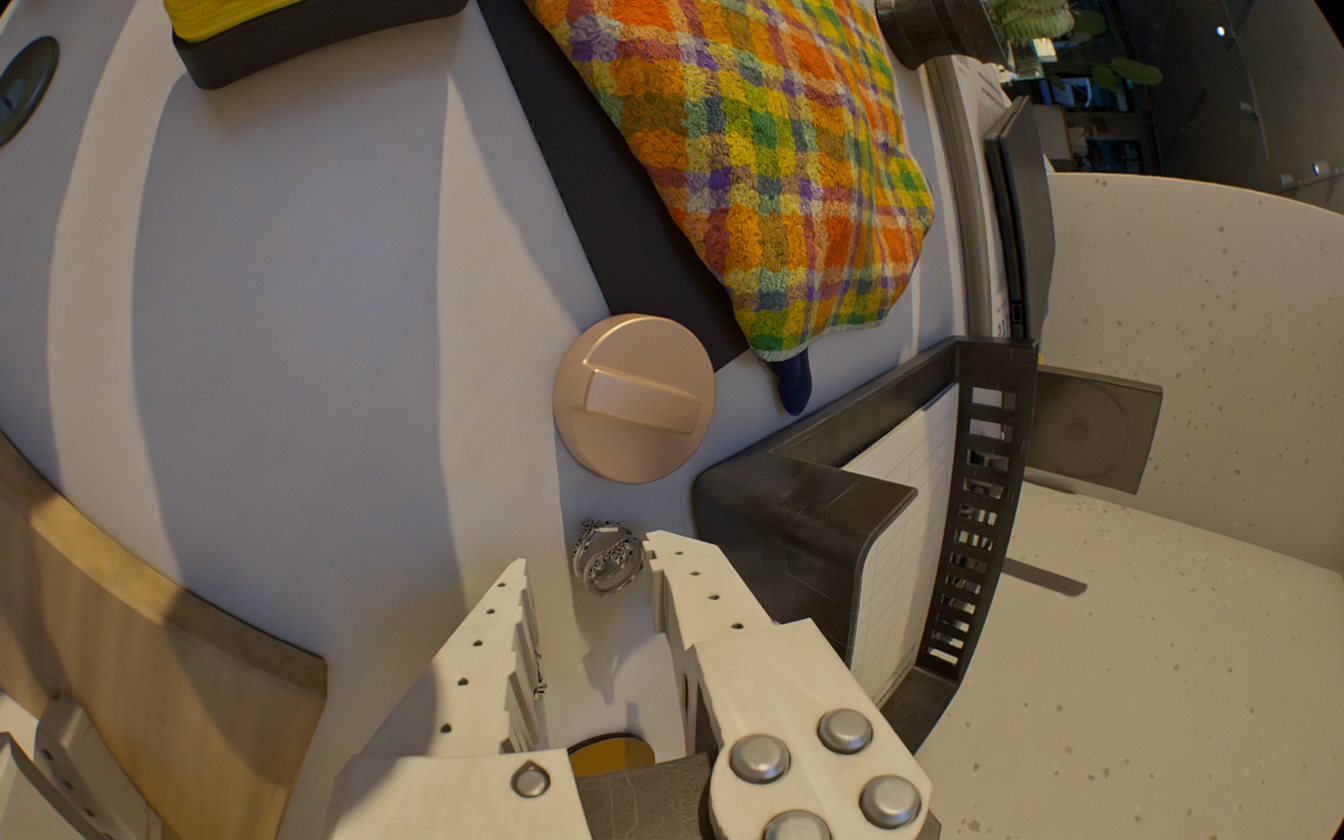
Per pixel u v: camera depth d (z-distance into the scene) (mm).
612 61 79
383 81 65
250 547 68
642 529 133
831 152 118
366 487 84
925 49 167
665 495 135
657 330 107
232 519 65
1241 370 246
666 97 87
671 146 94
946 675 342
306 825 74
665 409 104
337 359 76
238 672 55
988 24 117
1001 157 222
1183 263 294
